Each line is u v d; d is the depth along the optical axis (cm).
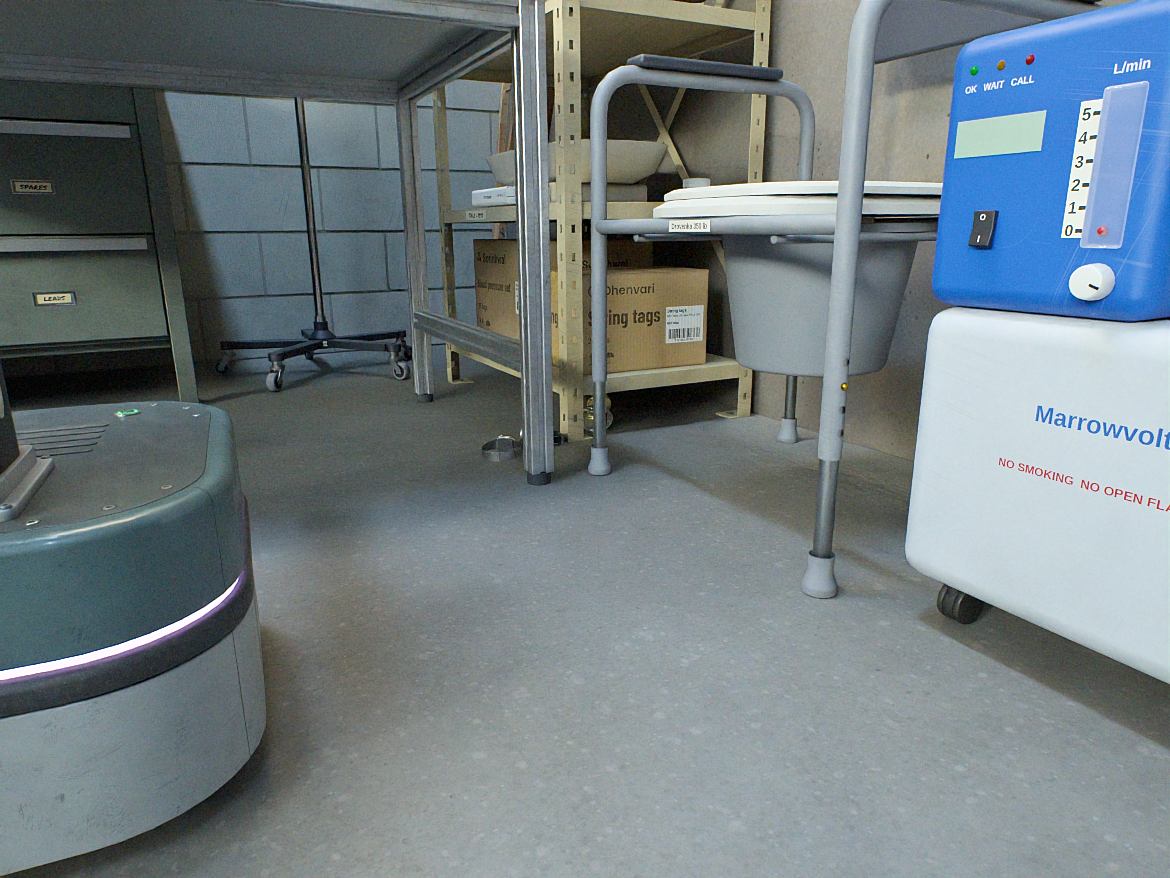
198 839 53.7
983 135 66.8
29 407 187.3
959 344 71.5
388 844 53.1
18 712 44.1
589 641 79.0
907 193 93.2
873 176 138.5
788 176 156.9
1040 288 64.2
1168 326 58.2
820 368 105.1
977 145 67.4
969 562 73.7
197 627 50.1
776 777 59.3
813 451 145.4
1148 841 52.8
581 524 110.4
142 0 108.9
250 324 253.3
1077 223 60.9
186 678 49.8
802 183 90.3
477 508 117.0
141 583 46.6
